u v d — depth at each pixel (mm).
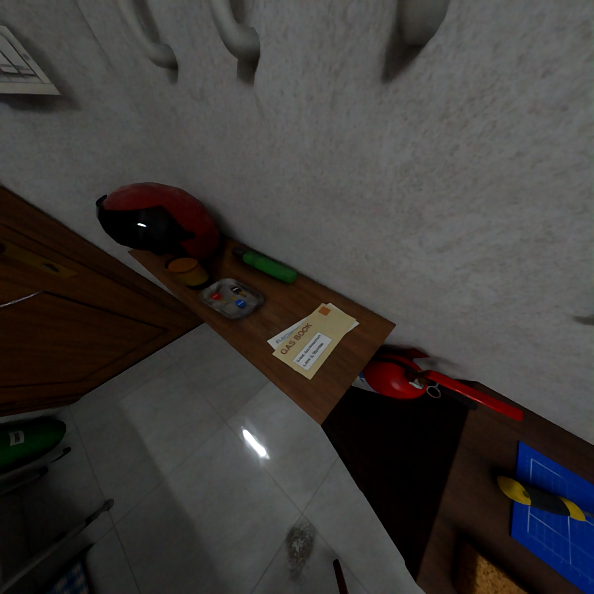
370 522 695
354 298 423
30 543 650
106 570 616
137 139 421
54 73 302
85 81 325
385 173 193
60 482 753
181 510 707
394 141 169
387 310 378
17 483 691
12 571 586
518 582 210
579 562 223
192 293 425
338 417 708
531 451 294
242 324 369
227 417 915
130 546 649
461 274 224
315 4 137
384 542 665
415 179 180
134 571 615
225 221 549
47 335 614
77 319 644
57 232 436
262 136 251
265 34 168
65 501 718
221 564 627
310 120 199
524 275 185
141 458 807
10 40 253
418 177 178
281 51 170
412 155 168
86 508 707
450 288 248
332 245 331
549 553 227
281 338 347
